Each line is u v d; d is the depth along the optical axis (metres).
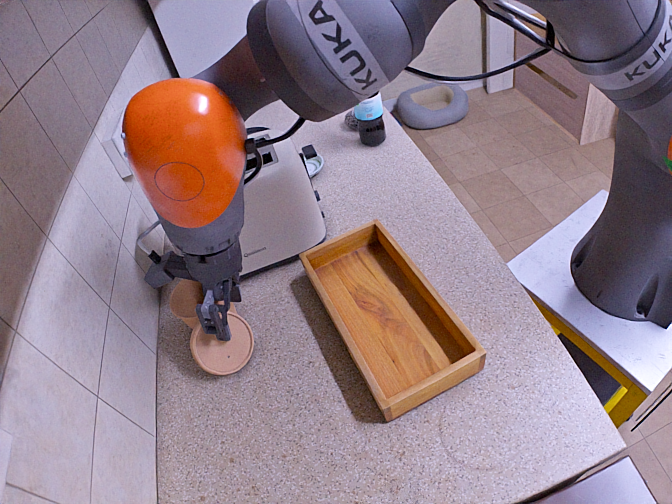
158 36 1.387
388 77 0.369
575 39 0.353
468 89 2.889
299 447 0.525
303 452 0.519
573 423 0.467
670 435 1.118
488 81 2.741
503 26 2.465
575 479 0.501
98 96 0.746
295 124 0.470
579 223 0.872
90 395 0.459
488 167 2.246
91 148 0.666
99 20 0.834
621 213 0.626
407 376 0.555
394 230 0.768
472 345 0.521
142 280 0.725
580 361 1.085
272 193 0.656
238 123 0.413
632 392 0.633
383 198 0.837
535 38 0.419
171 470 0.530
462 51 2.691
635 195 0.599
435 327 0.598
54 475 0.343
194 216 0.431
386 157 0.933
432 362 0.561
